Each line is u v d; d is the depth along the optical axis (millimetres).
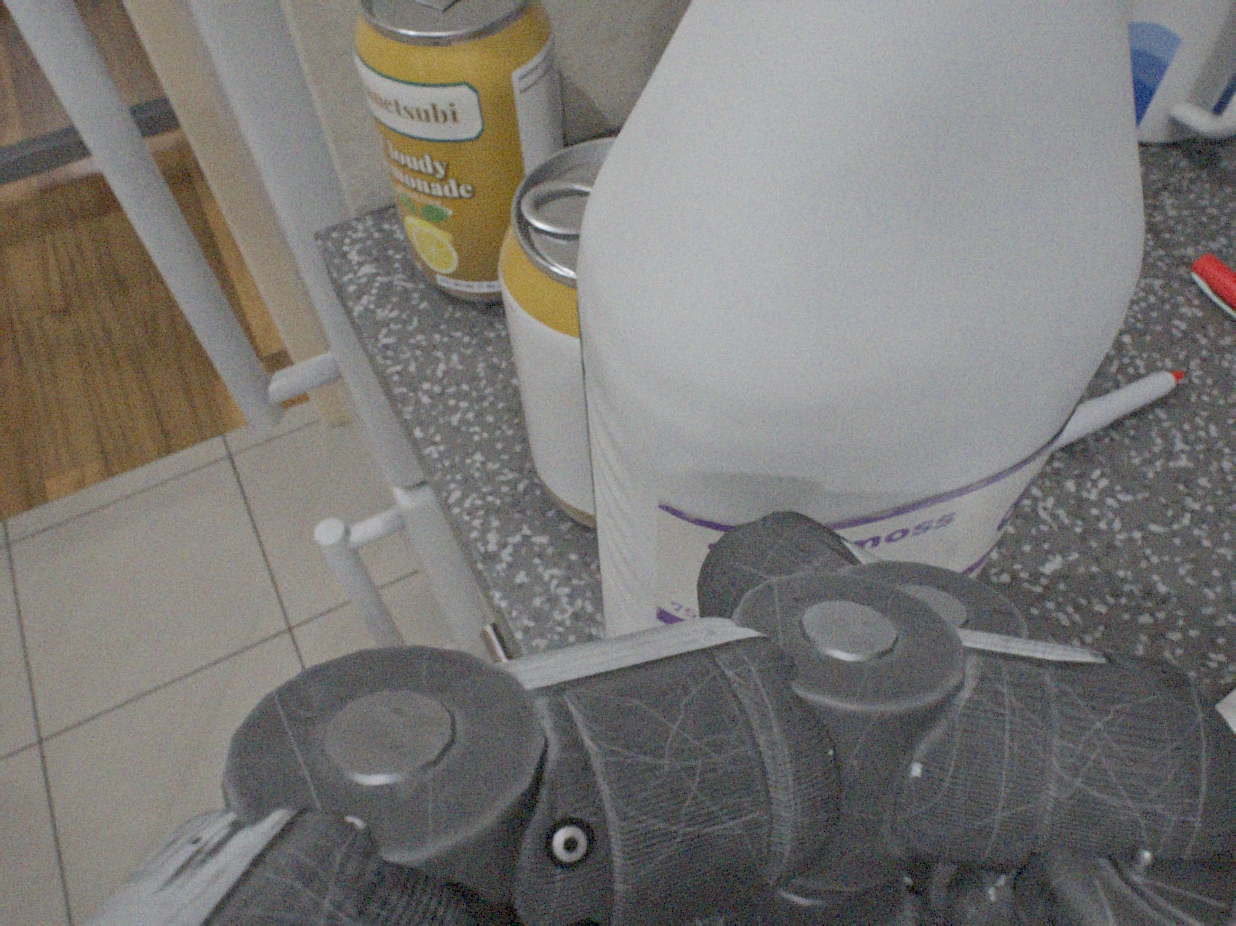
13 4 345
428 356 357
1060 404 146
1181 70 387
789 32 103
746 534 133
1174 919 72
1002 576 298
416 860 60
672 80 121
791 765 75
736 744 74
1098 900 73
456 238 336
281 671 1252
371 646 1270
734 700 76
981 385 130
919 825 80
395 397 346
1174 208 396
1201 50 378
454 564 704
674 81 121
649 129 126
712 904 75
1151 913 72
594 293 140
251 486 1426
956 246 116
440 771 66
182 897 56
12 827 1141
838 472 138
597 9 388
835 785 77
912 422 132
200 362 1575
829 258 114
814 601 90
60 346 1604
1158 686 82
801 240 113
